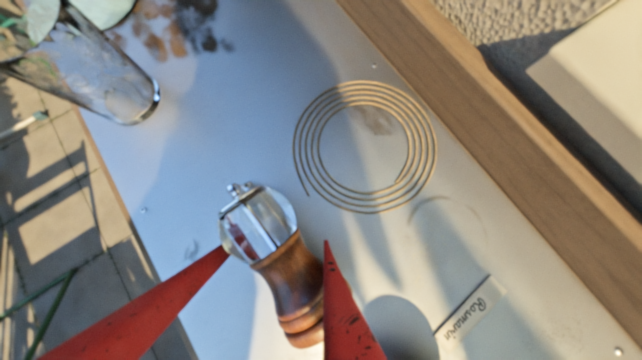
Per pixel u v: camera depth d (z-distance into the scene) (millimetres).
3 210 1069
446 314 188
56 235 1036
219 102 236
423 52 195
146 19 261
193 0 265
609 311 184
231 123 230
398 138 221
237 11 259
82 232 1035
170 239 208
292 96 235
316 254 201
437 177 212
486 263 195
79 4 258
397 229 204
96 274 994
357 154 219
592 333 182
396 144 220
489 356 181
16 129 1127
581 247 173
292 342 142
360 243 202
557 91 133
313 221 208
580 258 179
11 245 1033
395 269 197
